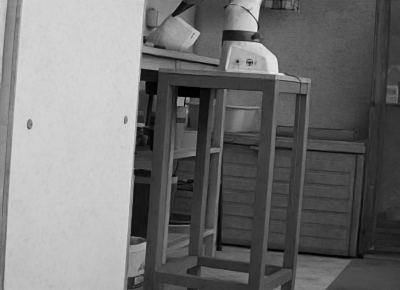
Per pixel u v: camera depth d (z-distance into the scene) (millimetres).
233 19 2893
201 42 4756
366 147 3934
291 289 2910
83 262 1319
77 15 1278
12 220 1117
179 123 3291
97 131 1354
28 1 1143
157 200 2789
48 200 1209
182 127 3304
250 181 4079
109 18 1383
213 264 3047
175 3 4481
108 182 1398
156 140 2815
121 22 1427
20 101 1131
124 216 1464
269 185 2644
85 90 1311
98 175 1362
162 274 2754
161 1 4297
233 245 4119
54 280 1229
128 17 1453
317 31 4530
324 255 3949
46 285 1207
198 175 3110
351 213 3890
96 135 1351
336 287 3236
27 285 1155
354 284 3299
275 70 2858
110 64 1392
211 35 4739
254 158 4084
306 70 4529
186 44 3623
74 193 1285
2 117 1117
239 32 2876
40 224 1188
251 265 2624
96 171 1355
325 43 4507
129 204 1482
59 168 1238
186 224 3425
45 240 1202
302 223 3968
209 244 3585
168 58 3024
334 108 4453
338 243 3895
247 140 4097
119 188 1440
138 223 3171
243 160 4102
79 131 1295
